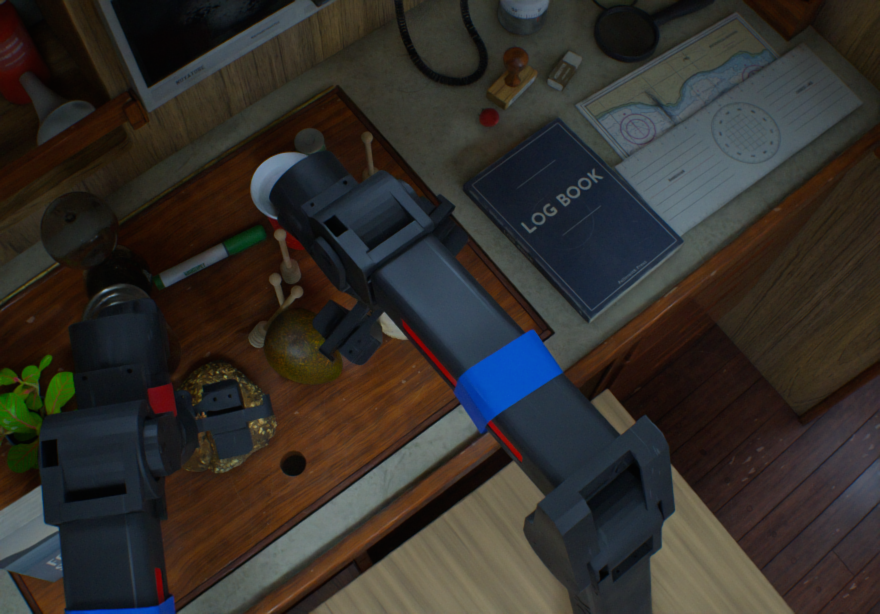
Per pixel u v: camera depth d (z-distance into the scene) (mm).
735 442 1809
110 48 878
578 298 1010
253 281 1028
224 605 901
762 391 1849
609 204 1053
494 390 556
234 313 1014
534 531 579
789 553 1729
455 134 1101
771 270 1614
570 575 570
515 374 560
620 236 1038
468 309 583
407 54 1143
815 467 1792
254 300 1020
